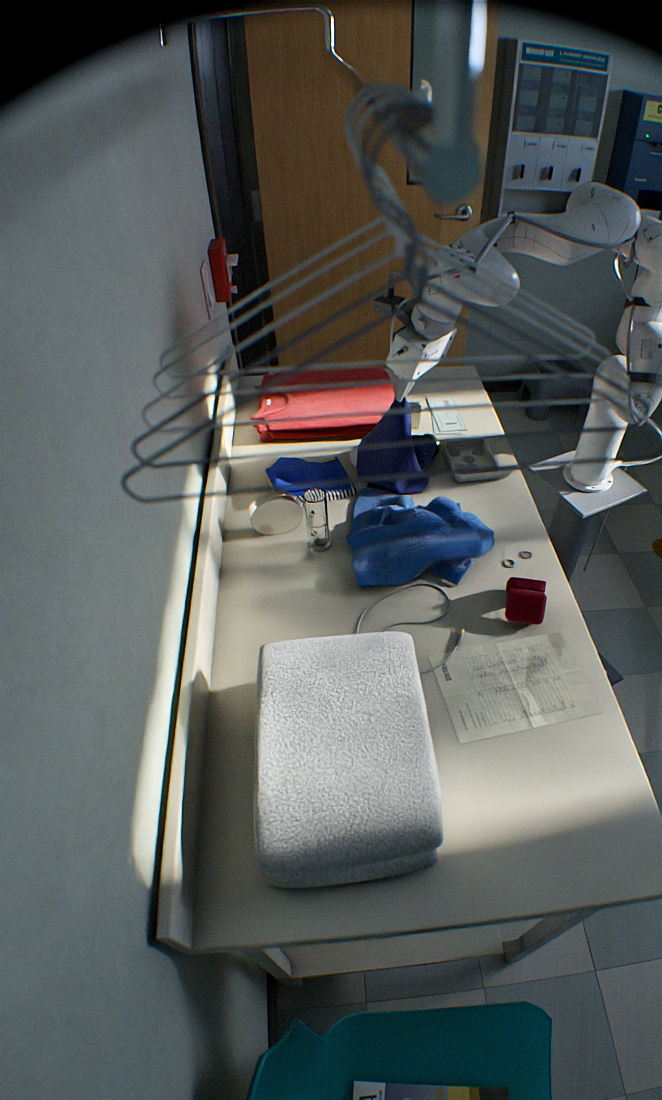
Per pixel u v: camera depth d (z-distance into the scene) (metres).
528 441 2.886
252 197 2.058
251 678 0.923
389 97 0.286
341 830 0.660
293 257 2.207
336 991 1.416
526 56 1.804
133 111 0.696
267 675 0.758
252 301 2.348
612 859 0.750
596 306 2.828
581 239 0.881
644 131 2.014
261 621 0.996
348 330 2.478
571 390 2.907
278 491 1.156
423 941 1.271
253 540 1.120
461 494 1.211
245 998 1.081
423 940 1.272
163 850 0.667
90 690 0.536
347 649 0.795
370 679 0.761
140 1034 0.553
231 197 2.013
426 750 0.708
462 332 2.530
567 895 0.722
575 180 2.202
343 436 1.328
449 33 0.165
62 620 0.489
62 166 0.488
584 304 2.816
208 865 0.743
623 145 2.133
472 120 0.191
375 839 0.661
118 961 0.529
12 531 0.414
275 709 0.738
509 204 2.404
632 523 2.512
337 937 0.693
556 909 0.712
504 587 1.049
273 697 0.745
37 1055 0.362
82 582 0.536
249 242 2.155
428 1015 0.992
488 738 0.860
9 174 0.389
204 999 0.803
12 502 0.415
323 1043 0.936
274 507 1.077
